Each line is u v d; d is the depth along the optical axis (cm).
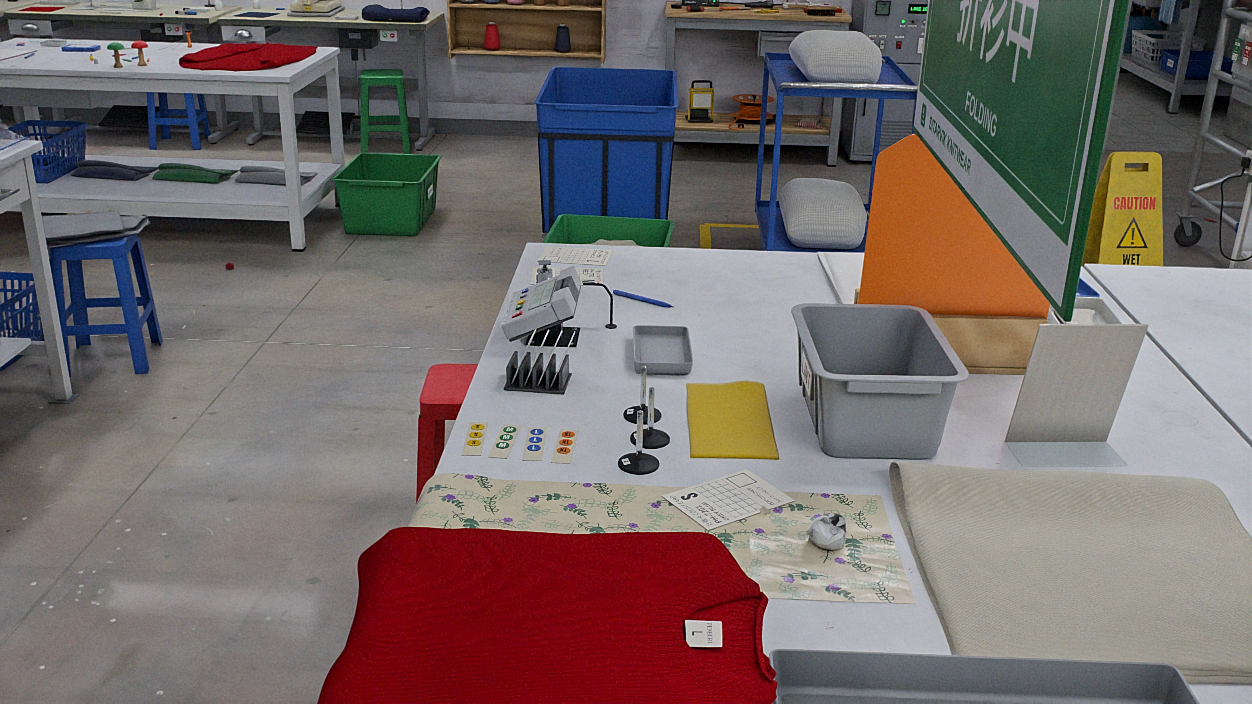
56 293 403.1
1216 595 144.3
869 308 194.1
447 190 642.7
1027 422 179.1
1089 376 174.3
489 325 465.1
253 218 537.5
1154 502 162.2
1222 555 152.6
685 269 252.8
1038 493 163.0
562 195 517.5
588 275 247.6
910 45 683.6
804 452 177.5
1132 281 251.6
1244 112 778.5
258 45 573.4
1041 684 125.8
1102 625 138.0
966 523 158.3
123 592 296.8
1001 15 50.5
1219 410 195.5
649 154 508.4
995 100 50.9
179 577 303.3
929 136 63.8
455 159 705.3
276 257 534.8
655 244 498.7
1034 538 155.5
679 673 97.5
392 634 101.2
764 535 155.5
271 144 730.0
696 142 758.4
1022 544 154.1
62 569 305.5
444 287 503.5
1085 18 40.0
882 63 498.6
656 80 581.3
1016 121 47.6
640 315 227.6
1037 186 44.6
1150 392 199.8
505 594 107.0
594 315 227.1
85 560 309.5
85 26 715.2
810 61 476.9
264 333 452.9
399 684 95.3
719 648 101.4
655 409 188.5
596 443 178.7
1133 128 822.9
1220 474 173.8
